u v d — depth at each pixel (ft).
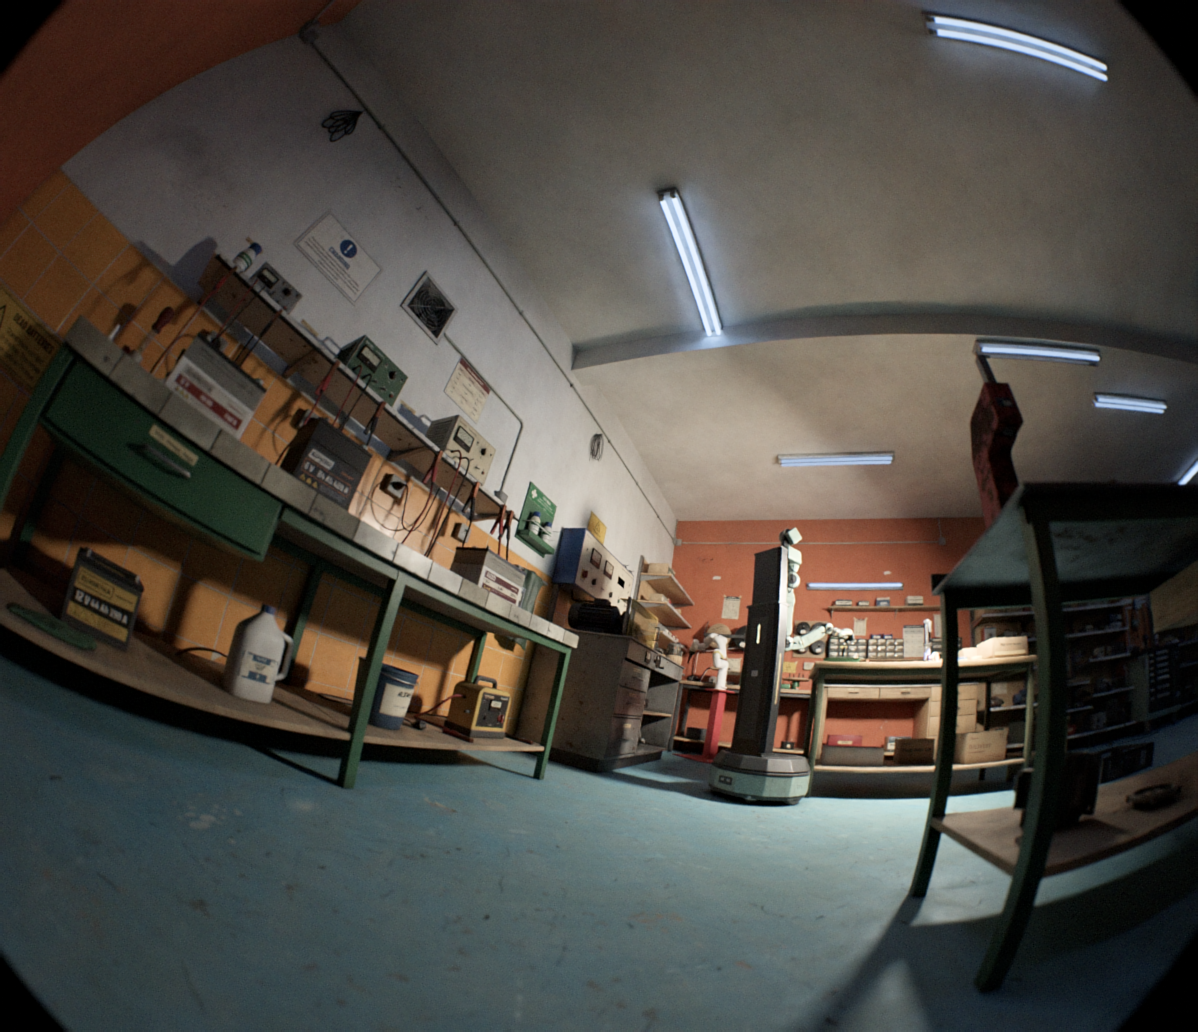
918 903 1.607
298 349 3.867
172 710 2.427
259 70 2.398
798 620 15.022
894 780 7.703
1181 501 0.746
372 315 5.385
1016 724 8.407
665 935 1.704
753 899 2.211
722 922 1.867
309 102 3.395
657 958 1.438
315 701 3.846
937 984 0.654
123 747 1.333
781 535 8.593
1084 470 8.186
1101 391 5.580
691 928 1.796
